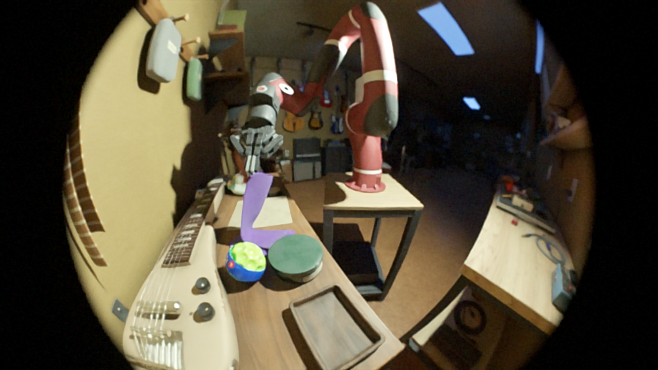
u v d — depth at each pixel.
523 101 1.395
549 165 0.391
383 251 1.271
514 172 1.638
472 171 5.134
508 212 0.388
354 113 0.483
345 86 3.060
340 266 0.844
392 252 1.251
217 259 0.239
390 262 1.139
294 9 0.984
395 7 0.841
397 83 3.453
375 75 0.352
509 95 1.593
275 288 0.204
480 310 0.368
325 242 0.600
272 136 0.317
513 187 0.513
